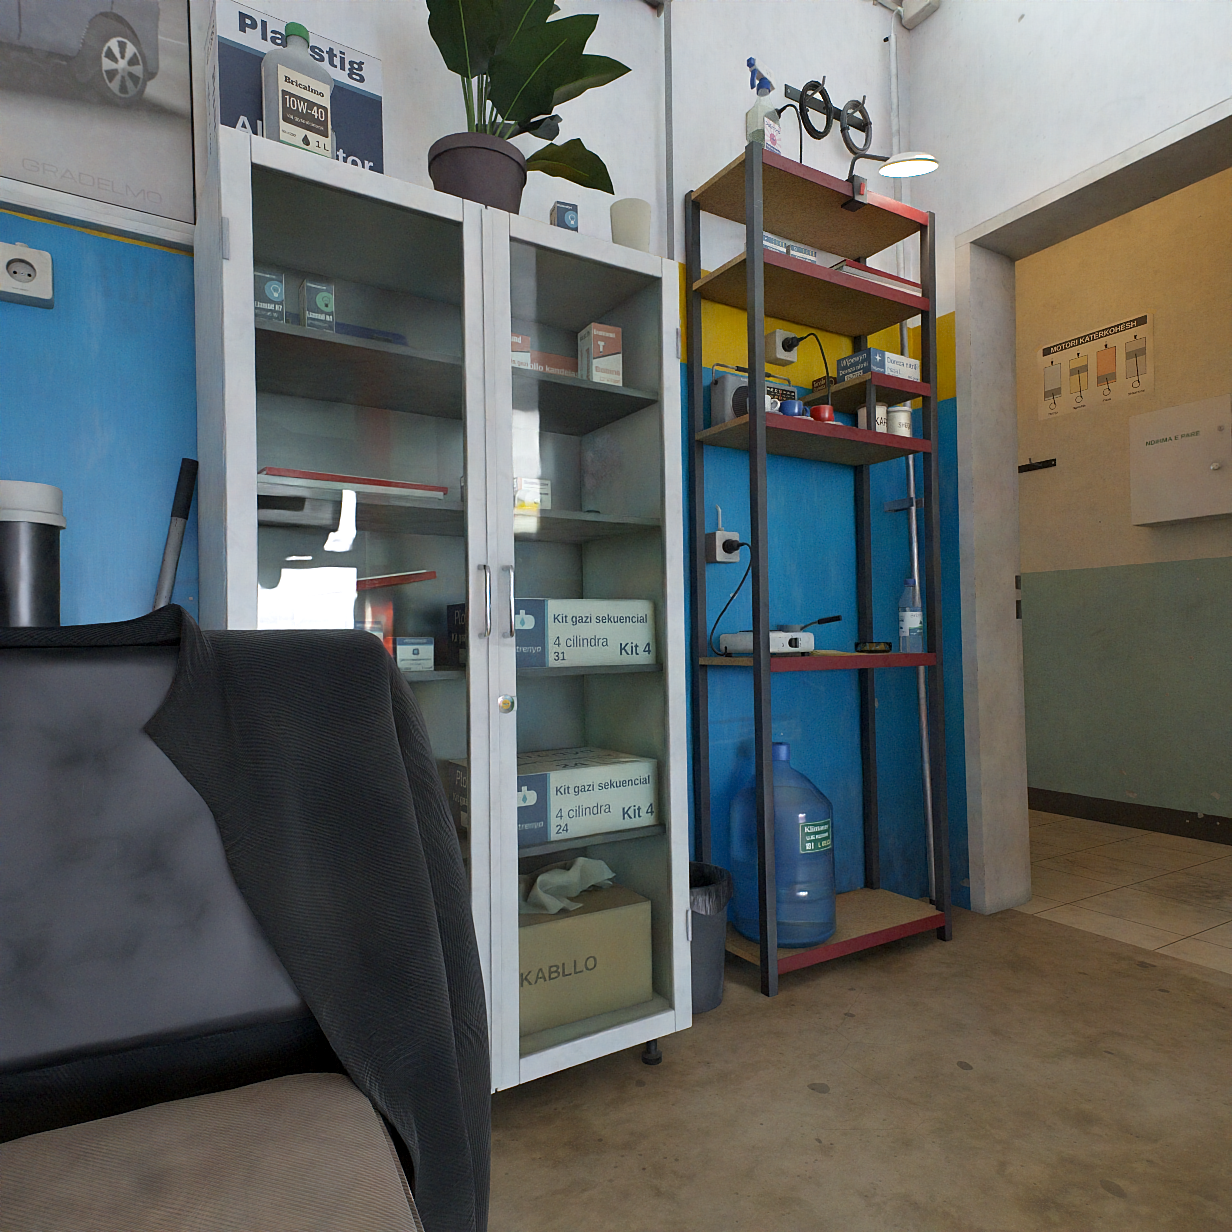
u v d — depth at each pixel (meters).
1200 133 2.059
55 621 1.141
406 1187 0.523
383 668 0.688
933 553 2.324
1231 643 3.326
